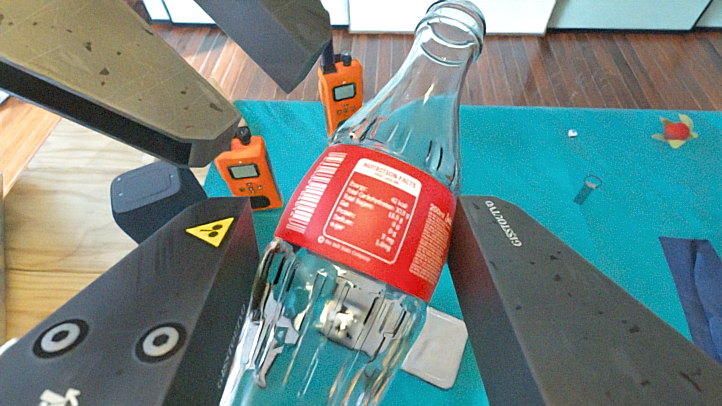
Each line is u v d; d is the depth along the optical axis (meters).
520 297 0.077
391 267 0.097
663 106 1.707
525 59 1.924
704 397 0.060
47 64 0.082
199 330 0.072
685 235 0.483
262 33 0.117
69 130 0.617
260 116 0.625
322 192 0.103
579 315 0.073
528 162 0.557
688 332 0.414
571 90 1.781
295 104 0.635
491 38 2.035
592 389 0.061
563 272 0.083
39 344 0.067
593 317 0.073
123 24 0.090
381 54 1.973
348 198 0.099
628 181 0.534
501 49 1.976
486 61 1.921
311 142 0.589
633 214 0.502
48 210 0.526
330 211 0.099
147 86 0.090
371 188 0.100
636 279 0.450
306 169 0.558
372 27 2.042
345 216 0.098
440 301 0.439
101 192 0.543
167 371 0.063
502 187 0.532
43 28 0.083
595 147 0.572
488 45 1.999
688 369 0.064
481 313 0.089
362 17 2.001
